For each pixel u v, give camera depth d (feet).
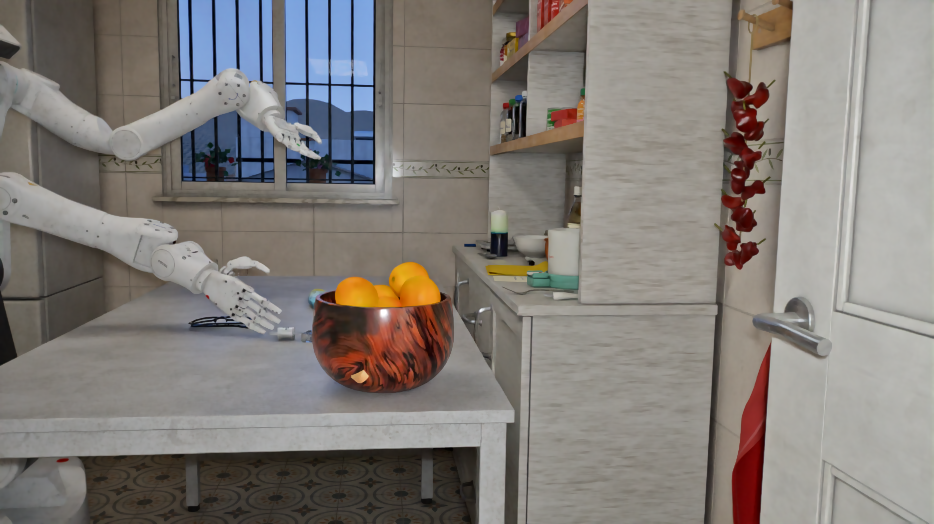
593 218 5.011
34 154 8.672
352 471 9.796
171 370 4.344
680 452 5.279
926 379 2.165
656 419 5.229
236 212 11.060
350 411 3.643
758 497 4.451
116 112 10.705
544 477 5.181
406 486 9.350
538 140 6.411
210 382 4.108
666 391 5.214
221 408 3.654
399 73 11.108
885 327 2.331
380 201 11.133
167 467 9.820
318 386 4.067
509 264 7.365
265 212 11.109
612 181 4.998
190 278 5.224
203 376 4.227
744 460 4.362
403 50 11.077
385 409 3.684
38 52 8.765
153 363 4.497
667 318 5.154
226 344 5.034
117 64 10.634
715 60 4.986
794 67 2.807
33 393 3.847
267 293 7.240
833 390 2.582
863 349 2.431
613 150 4.974
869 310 2.417
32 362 4.470
